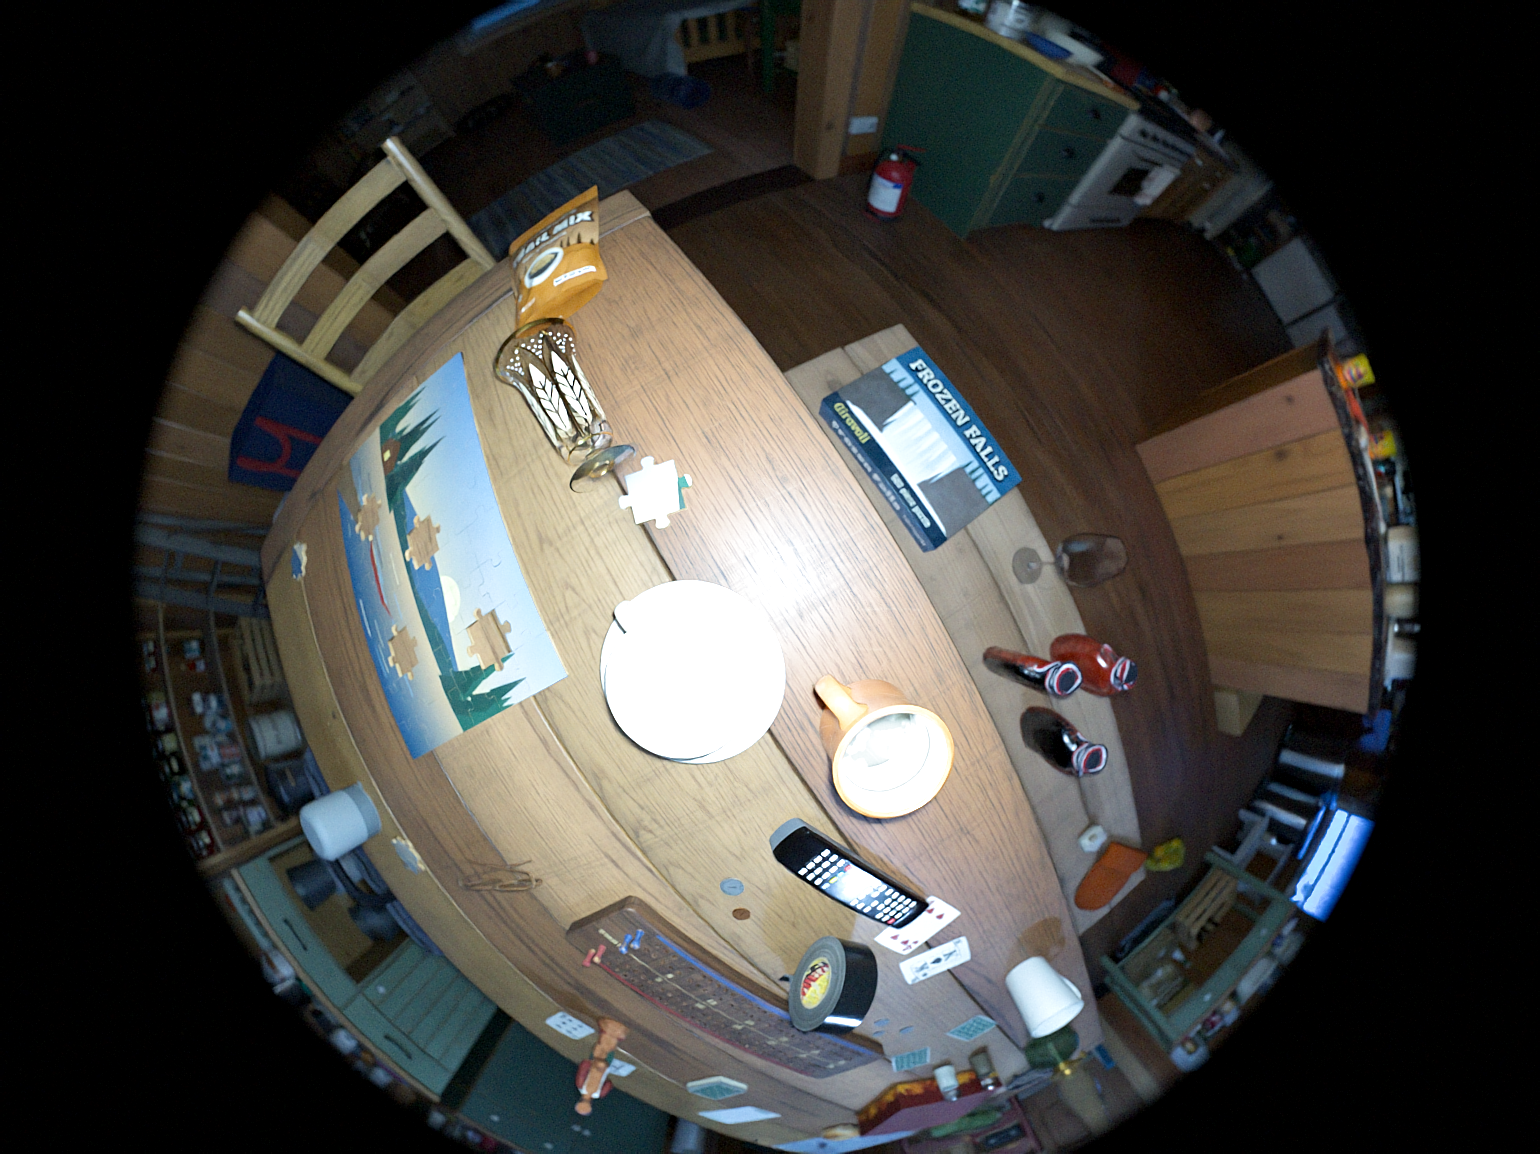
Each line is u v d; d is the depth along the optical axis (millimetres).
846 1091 319
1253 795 1078
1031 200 867
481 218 1114
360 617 326
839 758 243
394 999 486
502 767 329
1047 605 648
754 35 871
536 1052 813
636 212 342
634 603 314
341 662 329
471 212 1122
